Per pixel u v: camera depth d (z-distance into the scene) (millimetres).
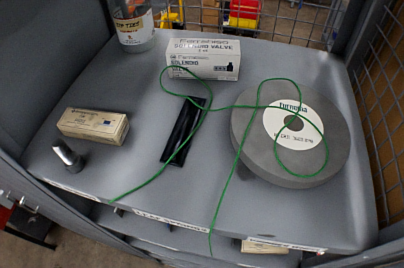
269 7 3955
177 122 383
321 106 368
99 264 1535
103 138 354
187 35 555
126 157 350
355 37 432
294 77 450
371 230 261
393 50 377
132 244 864
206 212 296
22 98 359
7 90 324
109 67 489
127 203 305
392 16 376
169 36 555
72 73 482
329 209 286
